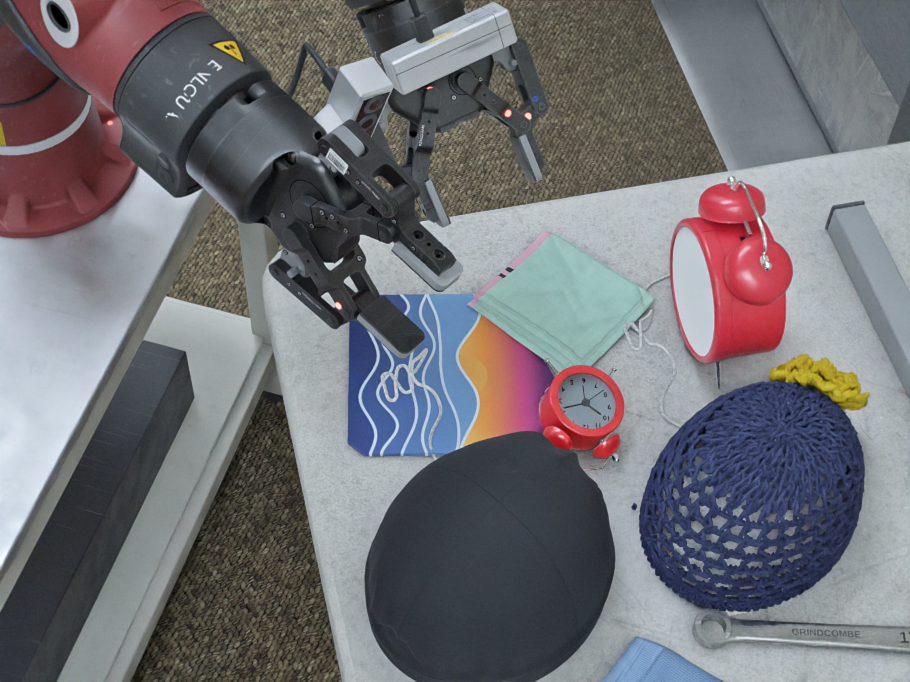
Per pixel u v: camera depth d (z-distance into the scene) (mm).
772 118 2491
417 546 1081
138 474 1841
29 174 1541
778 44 2586
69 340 1492
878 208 1411
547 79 2540
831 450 1151
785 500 1230
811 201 1414
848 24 2313
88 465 1799
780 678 1141
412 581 1079
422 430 1253
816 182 1427
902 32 2155
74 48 919
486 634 1074
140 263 1549
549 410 1230
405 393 1215
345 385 1282
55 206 1577
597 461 1246
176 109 906
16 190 1556
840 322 1334
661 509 1162
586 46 2588
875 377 1301
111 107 939
